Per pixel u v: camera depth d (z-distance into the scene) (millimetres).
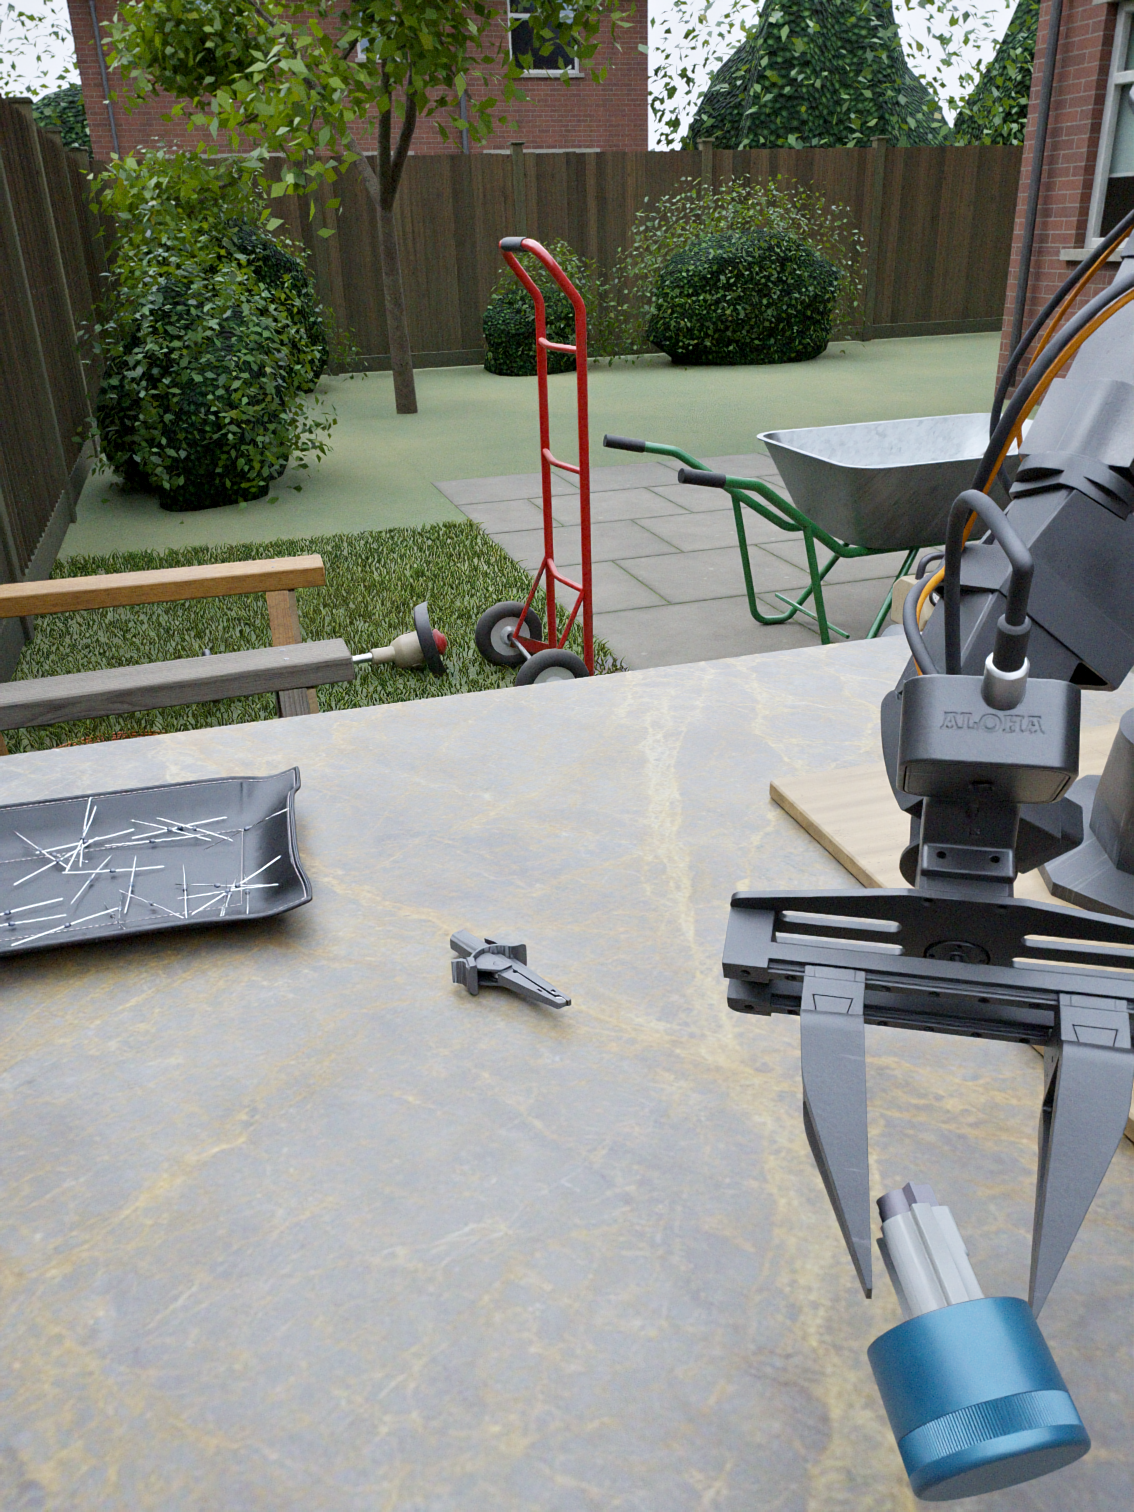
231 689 1591
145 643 3655
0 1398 405
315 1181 493
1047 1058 370
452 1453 382
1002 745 309
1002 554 432
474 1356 414
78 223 8421
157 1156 510
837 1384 400
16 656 3517
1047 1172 327
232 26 8036
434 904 694
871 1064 551
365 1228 469
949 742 312
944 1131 509
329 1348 419
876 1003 389
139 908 694
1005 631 292
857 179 11395
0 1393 407
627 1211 473
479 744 910
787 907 387
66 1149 516
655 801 810
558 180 10580
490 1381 405
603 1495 367
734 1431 385
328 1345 420
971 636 428
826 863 724
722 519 4978
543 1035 578
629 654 3441
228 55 7784
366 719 964
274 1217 476
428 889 711
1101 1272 439
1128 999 351
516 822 788
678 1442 383
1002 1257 446
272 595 2077
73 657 3563
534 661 2882
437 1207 478
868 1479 369
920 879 370
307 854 756
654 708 966
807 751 878
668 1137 511
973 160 11665
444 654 3427
